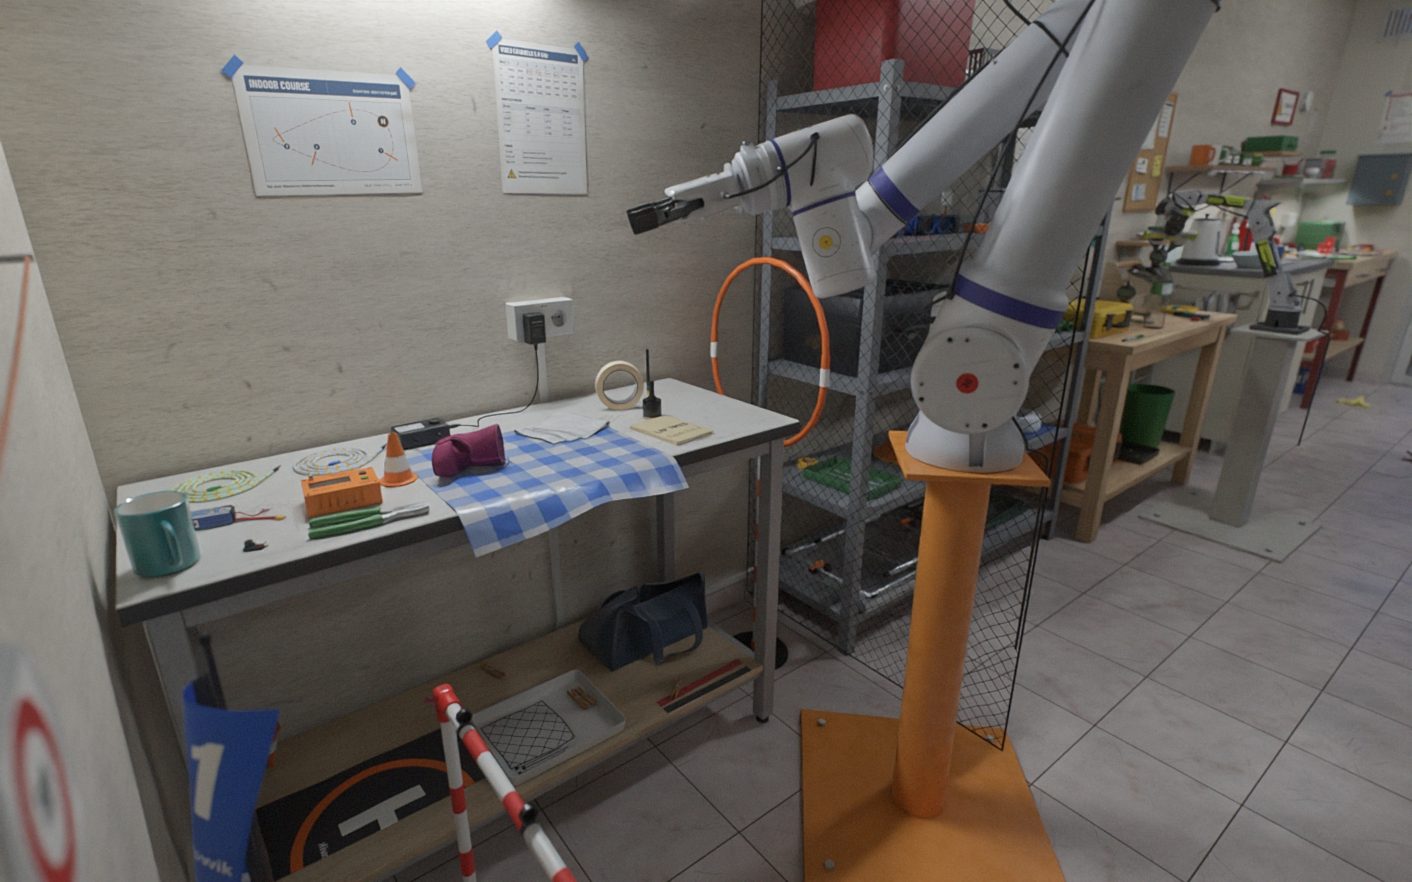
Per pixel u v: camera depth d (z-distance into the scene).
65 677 0.635
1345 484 3.180
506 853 1.450
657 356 1.888
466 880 1.142
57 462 0.861
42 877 0.282
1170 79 0.853
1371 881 1.371
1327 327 4.092
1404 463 3.410
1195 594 2.339
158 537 0.917
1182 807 1.539
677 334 1.910
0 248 0.840
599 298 1.737
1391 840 1.456
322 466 1.299
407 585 1.626
